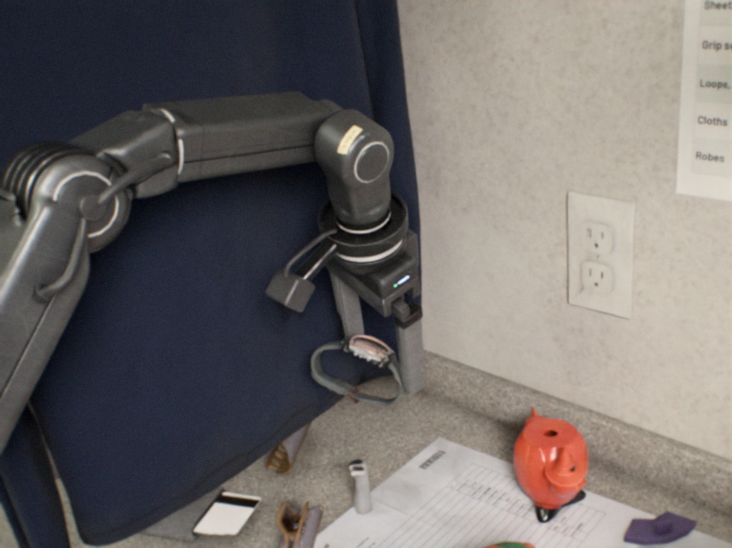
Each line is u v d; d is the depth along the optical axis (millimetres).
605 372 817
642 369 784
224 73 664
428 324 979
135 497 687
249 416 767
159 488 703
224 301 716
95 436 646
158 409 684
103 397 644
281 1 707
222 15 651
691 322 728
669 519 742
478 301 905
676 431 782
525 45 744
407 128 818
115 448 662
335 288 735
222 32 654
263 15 692
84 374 627
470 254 888
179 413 701
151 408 679
